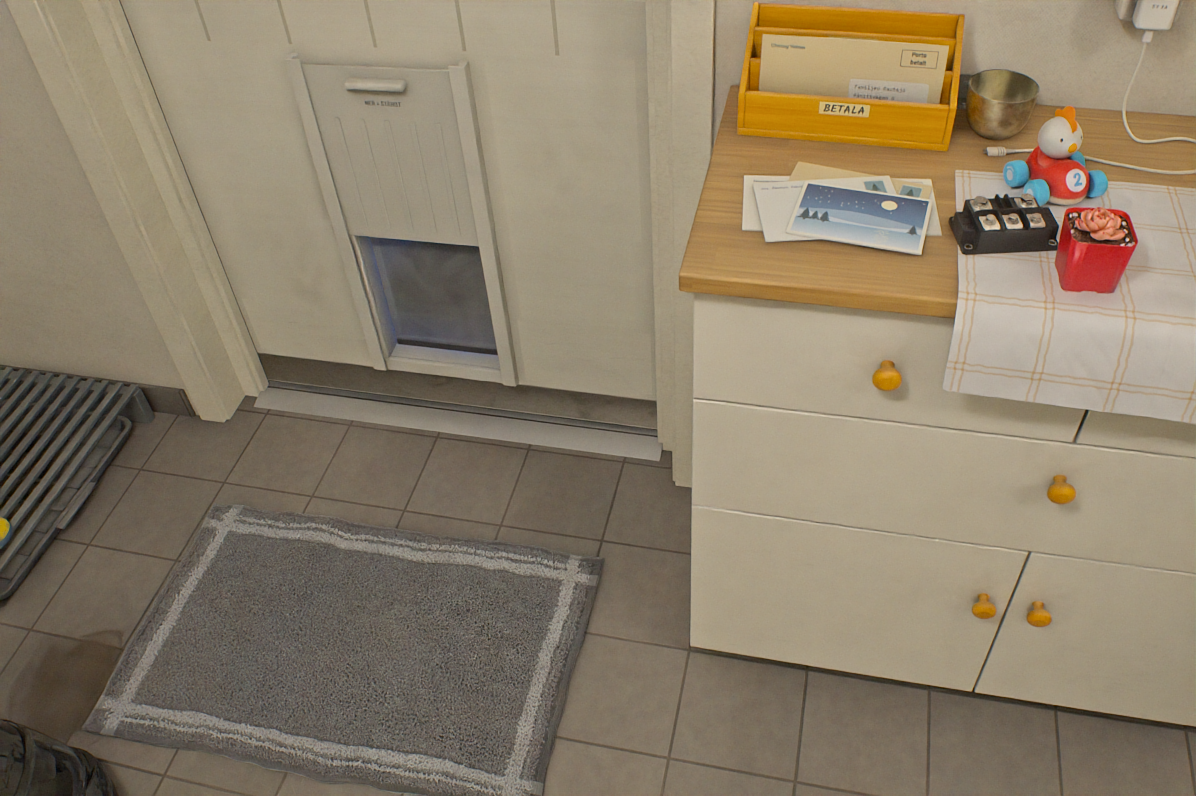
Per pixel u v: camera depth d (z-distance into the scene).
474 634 1.784
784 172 1.231
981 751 1.585
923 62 1.206
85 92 1.667
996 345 1.045
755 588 1.516
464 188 1.746
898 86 1.229
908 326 1.108
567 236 1.792
